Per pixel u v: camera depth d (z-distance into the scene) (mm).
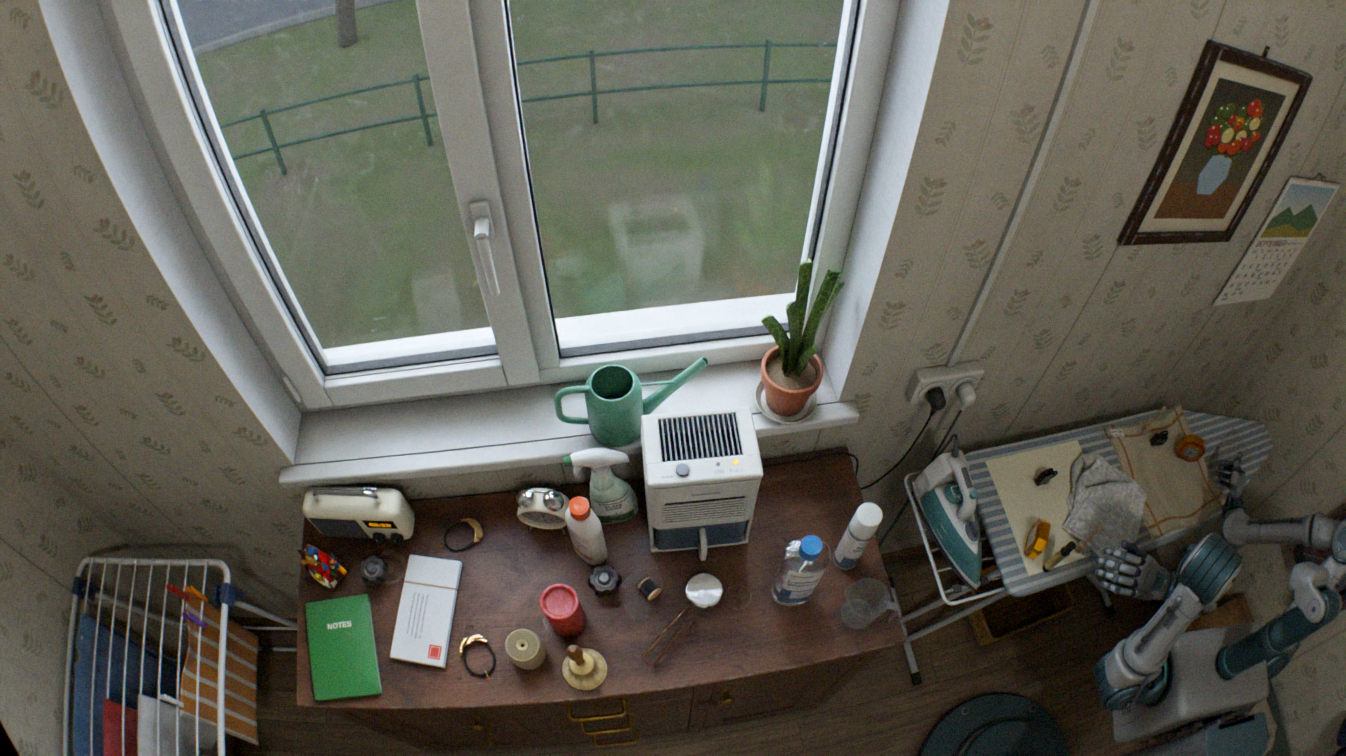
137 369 934
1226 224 1120
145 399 996
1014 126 888
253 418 1100
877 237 1077
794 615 1262
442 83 808
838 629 1243
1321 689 1200
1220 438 1511
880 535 2022
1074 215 1053
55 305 772
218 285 989
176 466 1172
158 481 1204
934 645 2033
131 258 763
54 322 796
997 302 1209
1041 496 1418
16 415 931
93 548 1243
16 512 950
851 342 1260
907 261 1082
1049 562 1280
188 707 1013
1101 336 1376
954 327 1246
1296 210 1118
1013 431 1648
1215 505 1384
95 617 1174
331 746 1727
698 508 1180
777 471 1456
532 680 1164
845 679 1526
